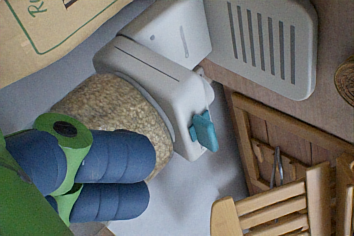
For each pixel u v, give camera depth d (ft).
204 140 1.502
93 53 1.963
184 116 1.447
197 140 1.573
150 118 1.420
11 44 1.233
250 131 2.777
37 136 0.314
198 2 1.781
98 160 0.350
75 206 0.393
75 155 0.330
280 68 1.733
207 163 2.989
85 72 1.973
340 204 2.264
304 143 2.437
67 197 0.379
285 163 2.699
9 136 0.306
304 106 1.879
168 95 1.398
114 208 0.413
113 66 1.555
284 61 1.689
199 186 3.033
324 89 1.714
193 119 1.460
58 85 1.899
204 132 1.457
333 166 2.385
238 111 2.644
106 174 0.361
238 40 1.809
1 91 1.724
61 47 1.315
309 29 1.486
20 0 1.168
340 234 2.474
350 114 1.703
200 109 1.497
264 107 2.444
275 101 2.009
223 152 3.079
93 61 1.662
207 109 1.535
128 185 0.424
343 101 1.682
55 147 0.317
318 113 1.842
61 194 0.349
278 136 2.585
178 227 3.051
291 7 1.475
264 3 1.555
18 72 1.307
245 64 1.888
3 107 1.757
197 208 3.130
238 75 2.085
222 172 3.178
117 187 0.418
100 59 1.600
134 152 0.373
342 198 2.192
